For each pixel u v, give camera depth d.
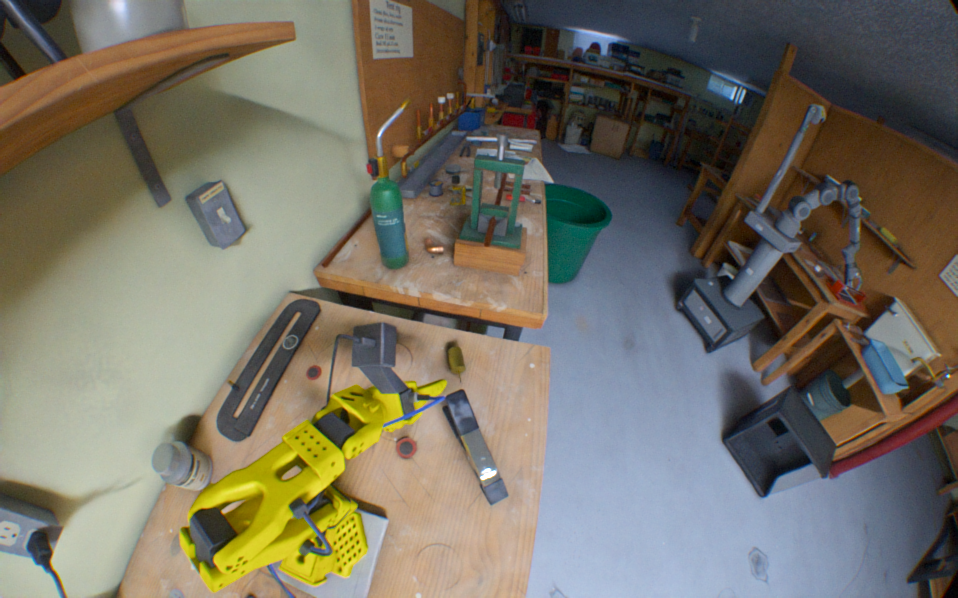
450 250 0.760
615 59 3.579
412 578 0.256
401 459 0.374
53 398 0.123
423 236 0.805
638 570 0.737
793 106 1.076
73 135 0.119
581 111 4.795
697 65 3.349
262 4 0.293
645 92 4.051
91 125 0.136
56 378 0.130
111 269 0.209
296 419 0.401
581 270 2.077
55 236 0.127
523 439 0.401
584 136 4.586
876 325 0.628
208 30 0.100
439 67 1.196
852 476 0.661
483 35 1.686
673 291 1.950
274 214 0.518
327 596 0.215
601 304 1.829
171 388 0.315
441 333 0.542
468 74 1.698
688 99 3.516
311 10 0.402
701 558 0.705
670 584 0.660
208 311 0.390
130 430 0.231
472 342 0.530
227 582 0.100
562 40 3.910
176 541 0.215
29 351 0.098
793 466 0.760
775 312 1.360
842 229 0.975
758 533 0.697
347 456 0.209
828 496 0.661
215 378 0.413
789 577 0.466
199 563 0.101
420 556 0.278
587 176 3.531
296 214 0.588
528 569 0.266
